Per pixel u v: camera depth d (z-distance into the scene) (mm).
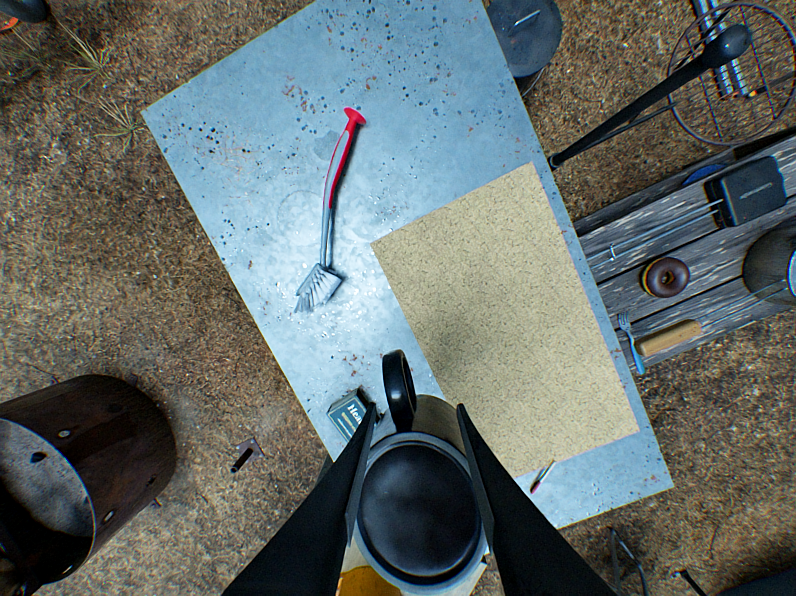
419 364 392
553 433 393
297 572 77
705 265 634
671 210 621
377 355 394
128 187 1138
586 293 366
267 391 1240
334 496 102
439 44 332
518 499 98
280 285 386
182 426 1290
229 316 1198
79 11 1048
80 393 1121
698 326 559
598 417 386
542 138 1030
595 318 370
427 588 130
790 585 1193
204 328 1212
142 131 1102
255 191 369
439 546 136
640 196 886
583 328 369
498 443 400
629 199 889
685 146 1008
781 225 613
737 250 626
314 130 354
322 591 74
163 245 1167
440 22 328
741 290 638
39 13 1001
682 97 986
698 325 559
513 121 340
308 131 354
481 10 324
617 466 399
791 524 1203
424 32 331
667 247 633
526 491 413
